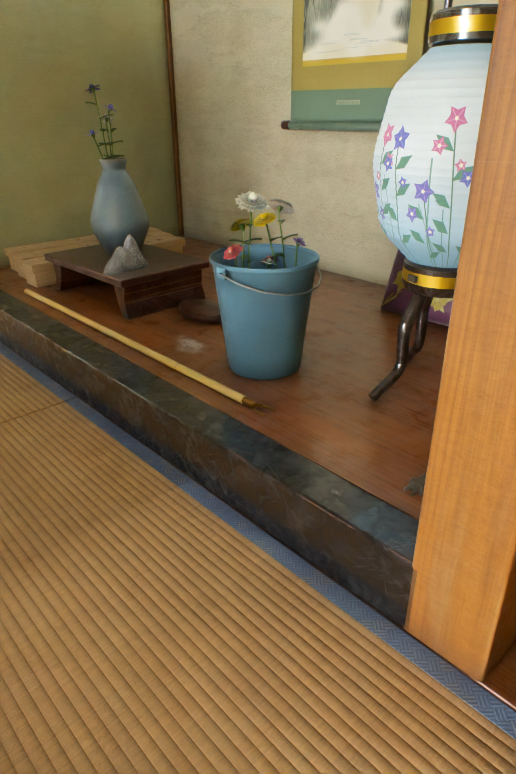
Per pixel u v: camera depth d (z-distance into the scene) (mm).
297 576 838
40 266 1778
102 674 693
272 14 1819
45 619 768
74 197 2157
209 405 1078
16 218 2036
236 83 2025
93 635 745
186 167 2379
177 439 1054
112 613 777
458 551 640
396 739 621
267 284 1067
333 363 1260
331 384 1163
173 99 2290
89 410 1301
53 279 1829
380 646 728
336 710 651
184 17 2116
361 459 914
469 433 582
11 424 1245
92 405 1309
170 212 2470
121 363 1256
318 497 821
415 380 1180
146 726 635
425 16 1435
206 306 1551
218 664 705
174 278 1602
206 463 1001
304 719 641
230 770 592
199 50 2111
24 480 1056
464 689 674
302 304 1129
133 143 2250
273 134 1970
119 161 1591
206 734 626
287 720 640
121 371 1218
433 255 962
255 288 1072
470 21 827
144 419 1131
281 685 679
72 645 731
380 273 1817
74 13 1950
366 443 958
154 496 1012
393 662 707
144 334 1424
